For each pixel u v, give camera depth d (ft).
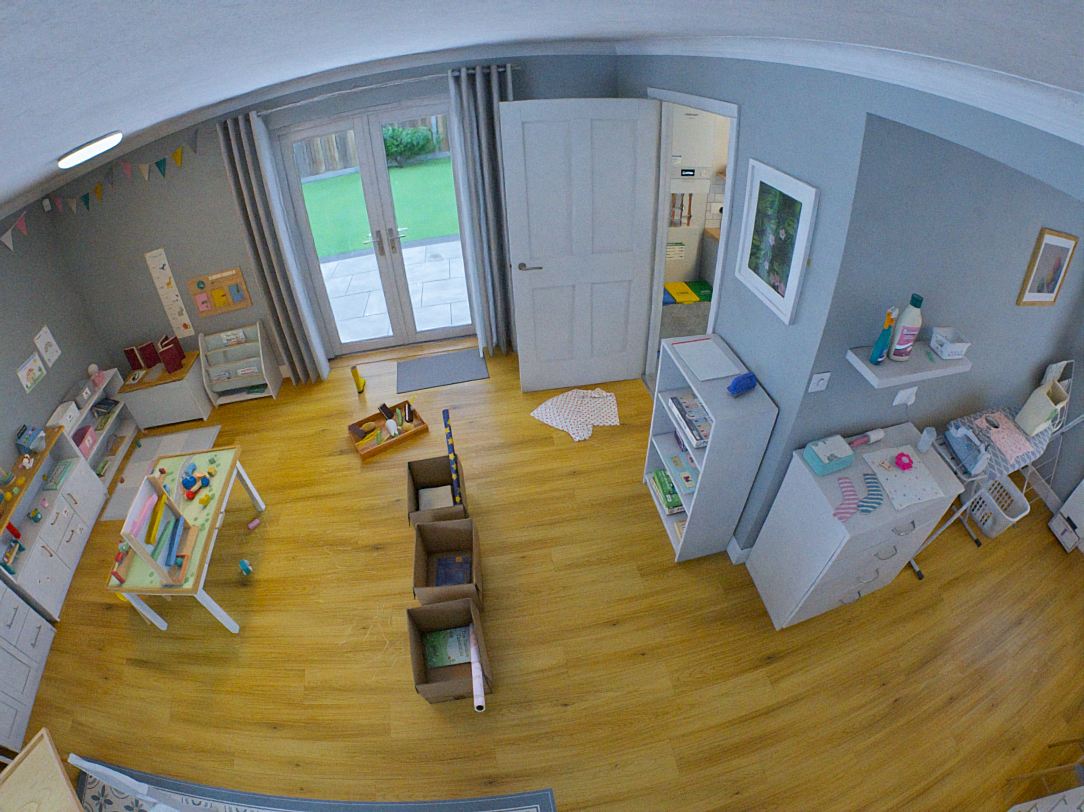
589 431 10.758
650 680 6.467
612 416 11.101
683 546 7.761
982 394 6.549
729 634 6.902
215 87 4.422
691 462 8.092
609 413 11.185
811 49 3.620
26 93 0.973
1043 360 6.456
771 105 4.794
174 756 5.025
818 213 4.577
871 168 3.736
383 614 7.528
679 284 12.596
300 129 9.560
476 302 12.505
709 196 11.758
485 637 7.203
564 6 3.101
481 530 8.869
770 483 6.602
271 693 6.246
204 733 5.479
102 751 4.682
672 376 7.926
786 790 4.751
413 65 8.741
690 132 9.715
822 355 5.197
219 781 4.885
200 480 7.561
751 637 6.801
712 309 7.616
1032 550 6.678
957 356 4.927
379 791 5.180
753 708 5.869
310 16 2.036
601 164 8.689
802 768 4.956
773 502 6.946
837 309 4.798
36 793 3.069
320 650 6.944
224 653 6.706
